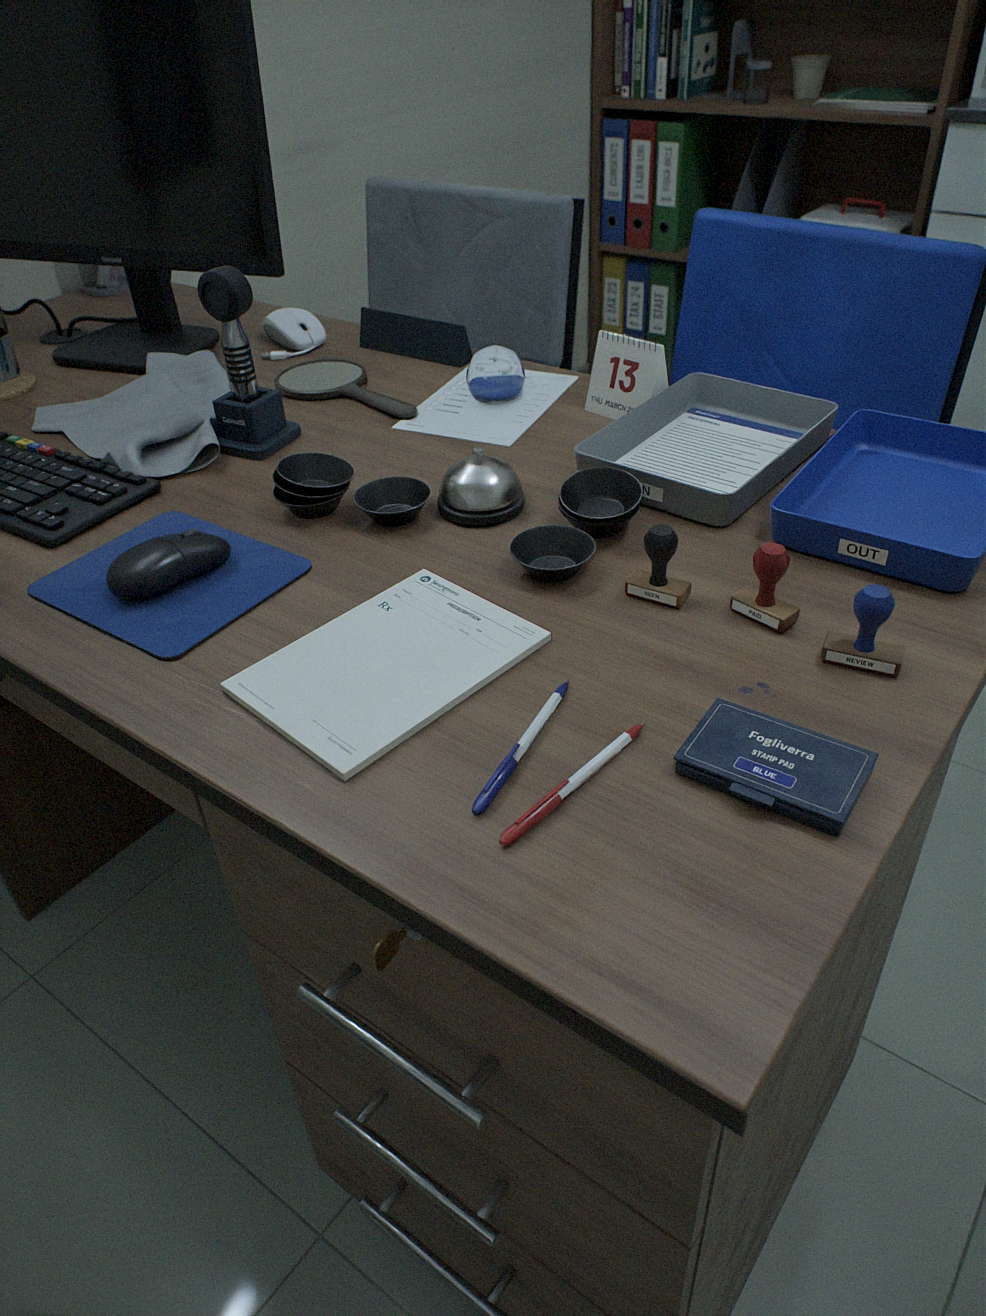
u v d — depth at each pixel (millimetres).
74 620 821
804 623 769
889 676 711
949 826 1572
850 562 825
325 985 786
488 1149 752
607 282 2837
